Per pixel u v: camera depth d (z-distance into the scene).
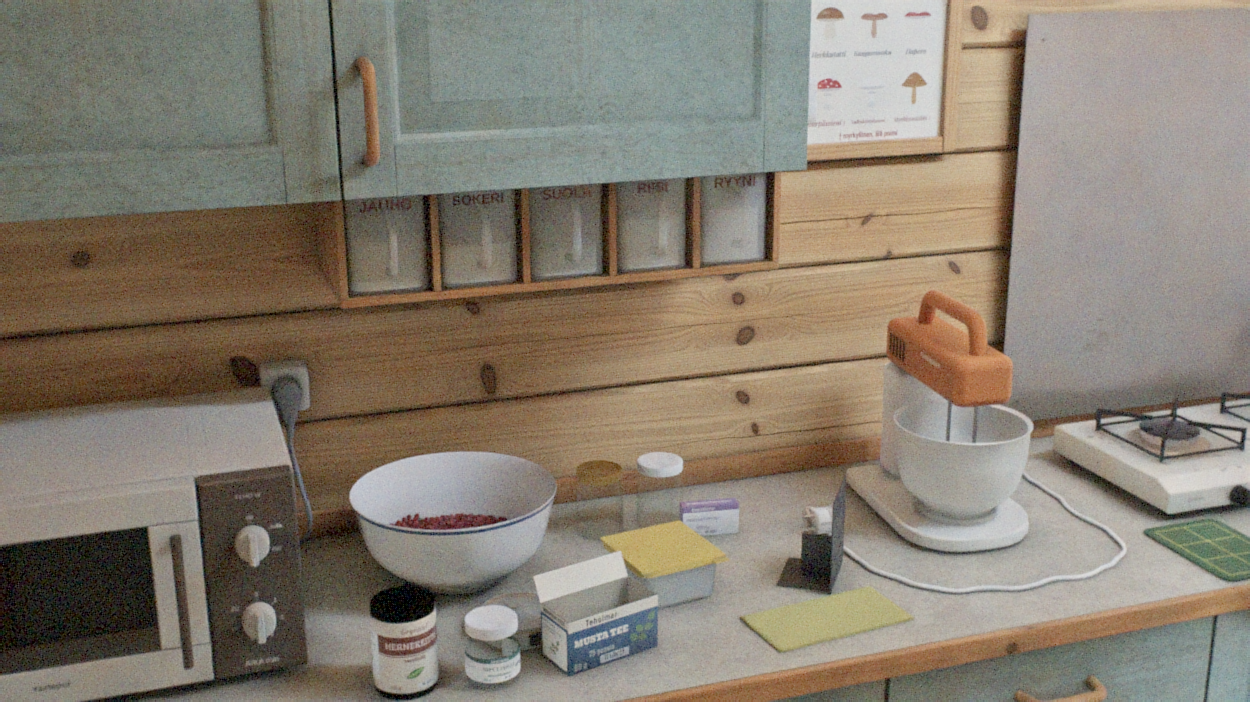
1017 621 1.753
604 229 1.821
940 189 2.220
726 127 1.729
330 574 1.905
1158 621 1.799
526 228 1.763
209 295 1.895
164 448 1.645
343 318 1.963
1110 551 1.950
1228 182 2.363
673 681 1.619
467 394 2.053
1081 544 1.974
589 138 1.676
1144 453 2.147
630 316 2.104
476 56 1.607
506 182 1.657
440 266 1.741
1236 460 2.114
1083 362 2.364
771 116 1.744
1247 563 1.900
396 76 1.589
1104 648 1.808
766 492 2.172
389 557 1.784
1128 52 2.231
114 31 1.477
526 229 1.764
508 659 1.598
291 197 1.580
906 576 1.880
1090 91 2.227
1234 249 2.405
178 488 1.534
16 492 1.517
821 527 1.998
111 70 1.486
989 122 2.217
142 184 1.525
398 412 2.037
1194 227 2.365
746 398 2.206
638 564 1.777
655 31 1.668
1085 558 1.929
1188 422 2.178
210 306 1.899
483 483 1.999
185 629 1.532
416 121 1.609
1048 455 2.315
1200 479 2.059
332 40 1.563
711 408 2.191
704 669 1.645
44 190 1.495
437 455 1.996
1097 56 2.214
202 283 1.888
